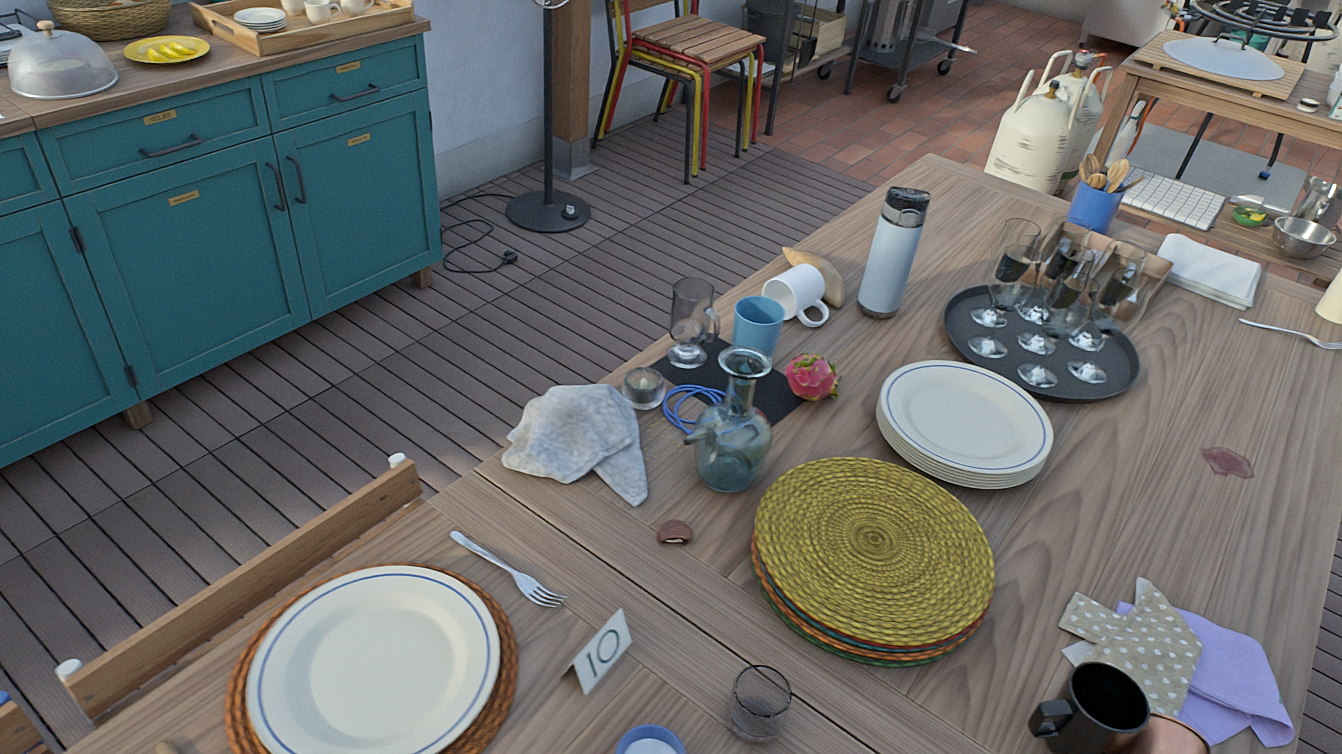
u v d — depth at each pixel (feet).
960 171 7.297
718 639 3.530
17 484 6.971
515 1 10.710
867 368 5.041
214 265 7.313
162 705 3.115
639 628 3.538
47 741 5.408
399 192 8.558
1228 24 12.122
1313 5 17.590
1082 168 6.312
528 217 10.861
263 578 3.547
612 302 9.700
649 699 3.296
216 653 3.292
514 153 11.871
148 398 7.877
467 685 3.188
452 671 3.264
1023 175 11.531
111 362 6.938
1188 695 3.501
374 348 8.708
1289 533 4.281
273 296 7.920
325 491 7.191
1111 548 4.102
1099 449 4.654
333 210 8.029
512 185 11.657
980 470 4.194
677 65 11.286
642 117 13.811
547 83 10.050
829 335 5.268
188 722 3.075
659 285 10.047
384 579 3.510
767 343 4.734
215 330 7.595
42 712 5.548
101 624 6.067
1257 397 5.145
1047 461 4.544
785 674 3.430
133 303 6.896
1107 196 6.315
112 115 6.141
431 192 8.858
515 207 11.049
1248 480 4.565
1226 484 4.522
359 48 7.422
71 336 6.621
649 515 4.018
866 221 6.456
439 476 7.432
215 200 7.065
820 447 4.479
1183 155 14.491
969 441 4.430
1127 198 11.083
